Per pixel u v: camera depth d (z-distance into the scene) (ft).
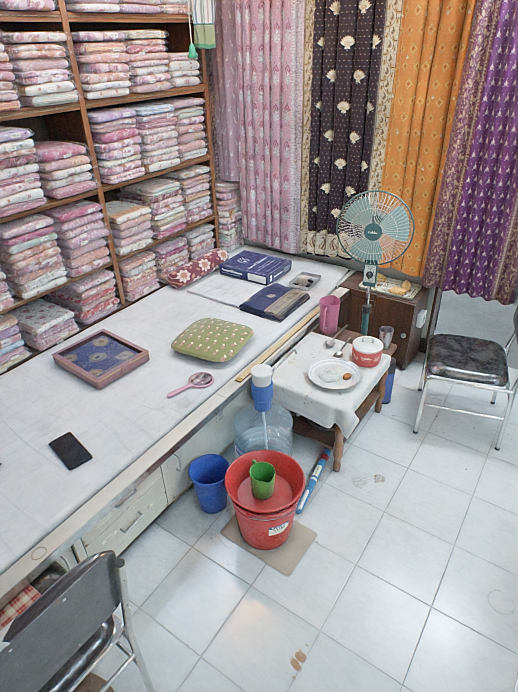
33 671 3.361
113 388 6.977
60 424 6.337
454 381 7.509
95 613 3.754
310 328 8.538
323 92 8.567
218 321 7.996
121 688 5.152
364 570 6.209
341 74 8.254
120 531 6.174
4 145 6.333
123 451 5.883
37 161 7.039
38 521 5.049
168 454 5.996
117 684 5.185
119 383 7.079
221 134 10.297
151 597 5.986
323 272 10.191
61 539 4.935
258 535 6.223
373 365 7.513
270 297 8.954
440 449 7.972
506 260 8.008
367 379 7.267
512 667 5.216
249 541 6.450
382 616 5.712
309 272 10.196
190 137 9.350
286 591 6.002
